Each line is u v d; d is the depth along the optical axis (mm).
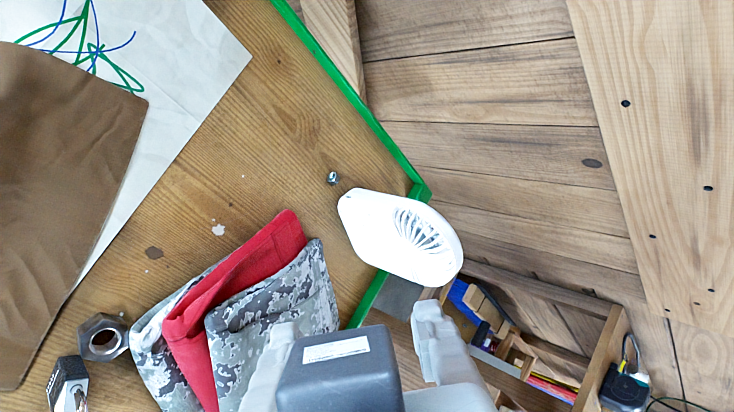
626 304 924
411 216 369
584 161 533
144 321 330
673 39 322
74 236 297
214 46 338
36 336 293
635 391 884
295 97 397
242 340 353
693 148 399
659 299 697
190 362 334
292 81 392
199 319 340
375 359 111
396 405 104
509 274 1129
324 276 451
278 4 361
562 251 785
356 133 455
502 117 544
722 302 603
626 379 911
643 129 411
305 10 537
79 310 309
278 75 381
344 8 494
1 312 277
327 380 105
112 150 303
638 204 514
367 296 507
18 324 284
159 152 325
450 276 384
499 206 763
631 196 508
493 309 1289
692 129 382
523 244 850
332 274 470
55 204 286
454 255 370
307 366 114
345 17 507
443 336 208
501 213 785
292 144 404
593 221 641
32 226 280
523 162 605
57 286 295
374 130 468
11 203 270
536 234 781
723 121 359
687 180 438
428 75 550
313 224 439
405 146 755
